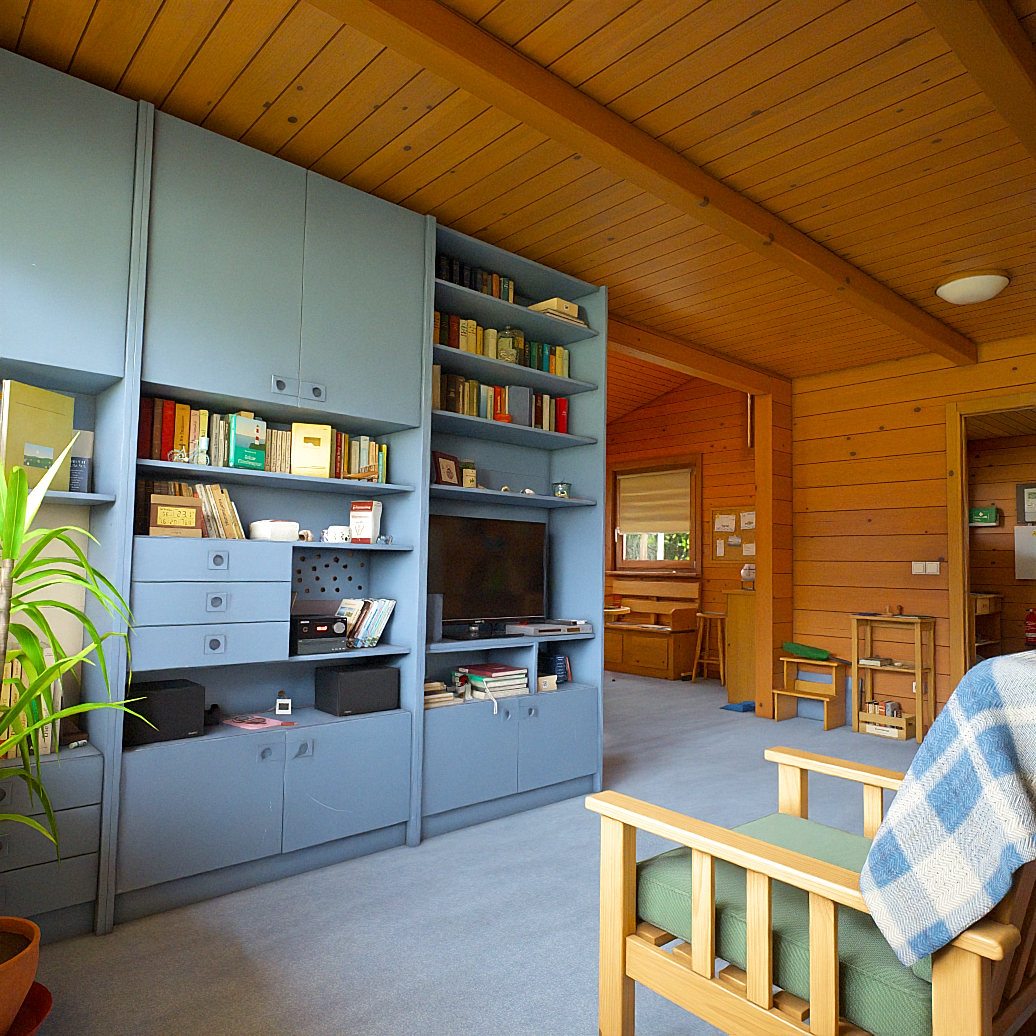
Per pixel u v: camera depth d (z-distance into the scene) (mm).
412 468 2764
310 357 2455
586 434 3479
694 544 7176
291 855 2378
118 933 1993
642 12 1871
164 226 2161
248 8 1882
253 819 2277
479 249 3036
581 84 2156
